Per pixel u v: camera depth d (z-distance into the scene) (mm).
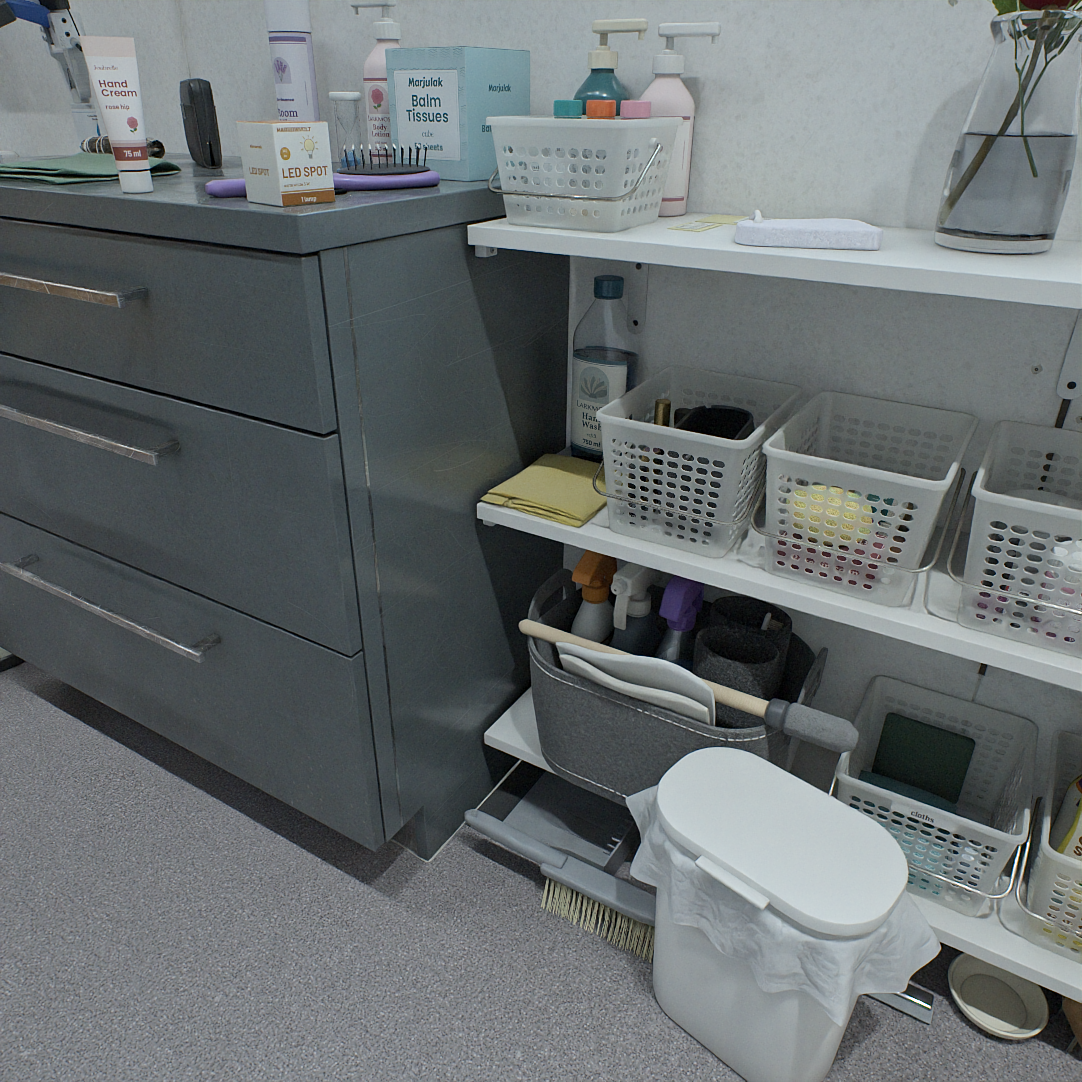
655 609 1137
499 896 1052
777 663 917
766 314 930
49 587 1065
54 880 1070
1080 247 721
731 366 976
